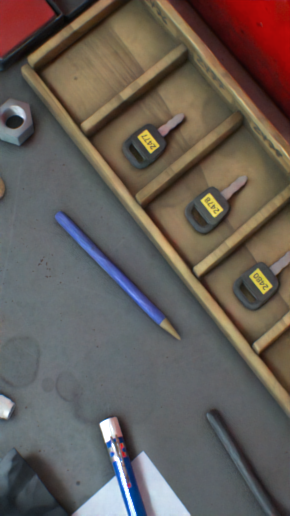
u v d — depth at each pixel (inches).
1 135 35.76
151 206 35.20
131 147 35.80
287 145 34.38
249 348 33.44
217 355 34.02
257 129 35.05
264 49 34.93
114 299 34.54
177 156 35.71
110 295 34.58
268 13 33.09
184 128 36.00
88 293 34.60
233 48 37.05
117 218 35.33
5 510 32.34
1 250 35.01
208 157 35.70
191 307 34.47
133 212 34.79
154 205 35.21
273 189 35.38
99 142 35.85
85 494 32.77
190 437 33.27
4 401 33.04
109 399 33.61
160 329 34.26
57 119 36.15
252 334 33.97
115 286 34.67
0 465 32.19
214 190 35.07
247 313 34.17
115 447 32.50
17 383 33.75
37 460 33.06
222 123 35.29
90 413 33.48
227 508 32.65
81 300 34.53
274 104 36.54
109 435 32.74
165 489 32.80
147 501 32.70
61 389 33.70
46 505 32.12
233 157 35.71
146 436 33.28
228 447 32.91
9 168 35.84
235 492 32.79
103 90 36.40
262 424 33.39
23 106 35.79
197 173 35.54
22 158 35.94
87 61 36.72
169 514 32.59
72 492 32.79
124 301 34.52
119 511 32.61
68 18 37.26
